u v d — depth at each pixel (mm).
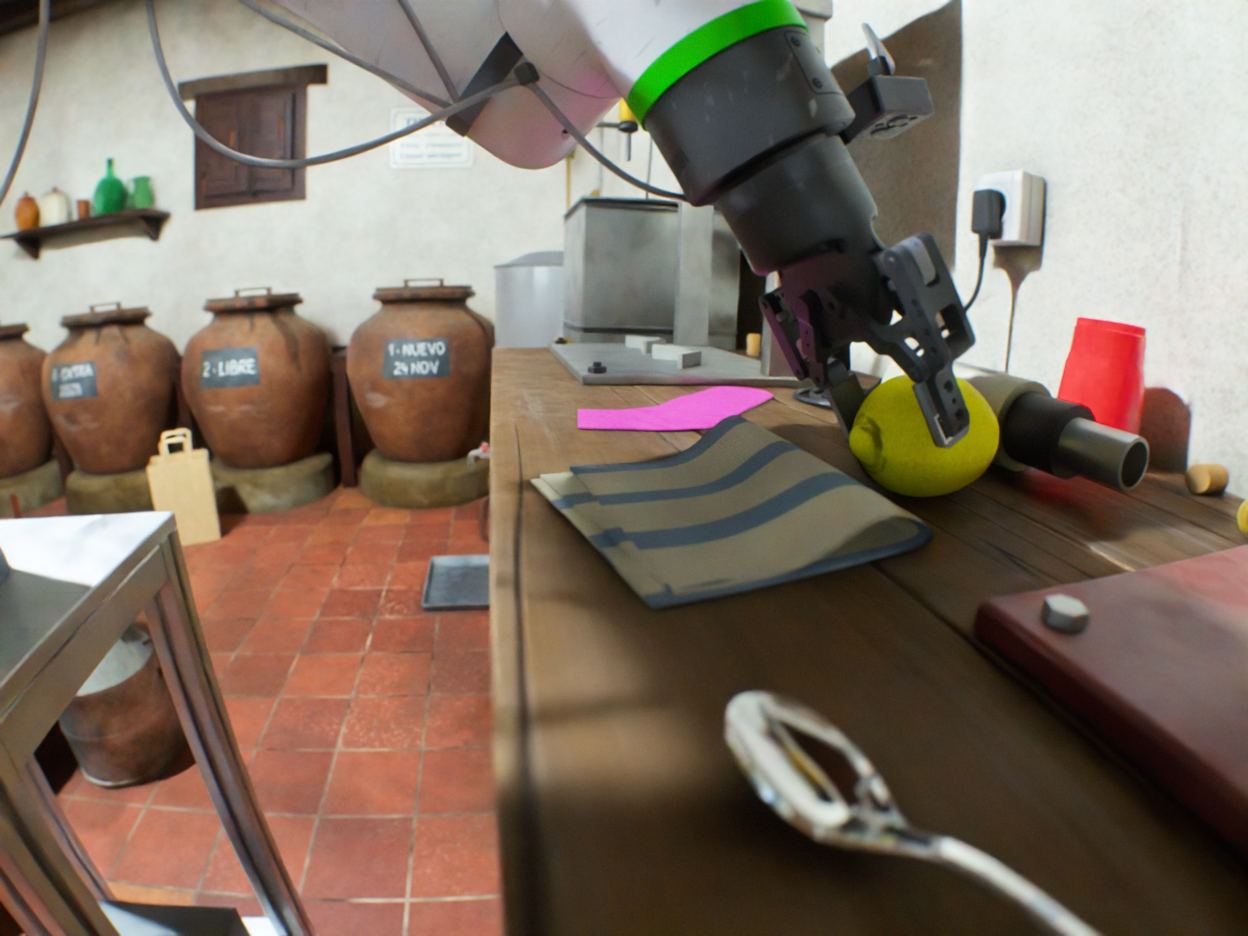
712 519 262
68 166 2516
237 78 2587
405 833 1020
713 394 620
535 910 94
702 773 129
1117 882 84
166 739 1087
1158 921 72
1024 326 586
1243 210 306
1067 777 115
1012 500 320
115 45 2349
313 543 2287
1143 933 71
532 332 1602
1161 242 395
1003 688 152
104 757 964
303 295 3050
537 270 1544
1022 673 159
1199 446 381
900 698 153
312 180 2860
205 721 531
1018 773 120
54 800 546
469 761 1226
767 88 230
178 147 2643
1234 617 151
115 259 2760
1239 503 322
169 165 2664
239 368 2352
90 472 2460
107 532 443
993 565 234
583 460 377
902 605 203
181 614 495
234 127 2634
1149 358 428
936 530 273
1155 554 239
